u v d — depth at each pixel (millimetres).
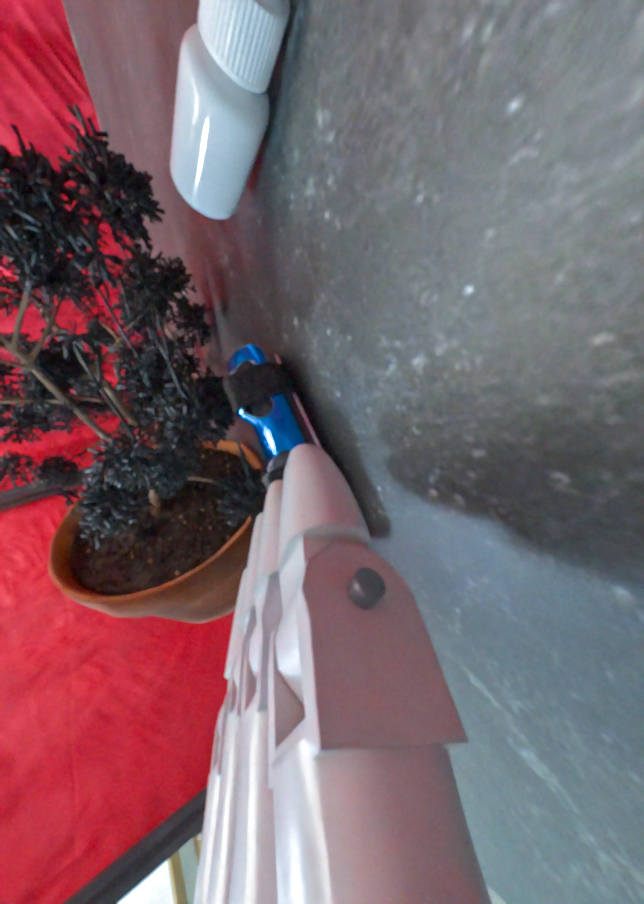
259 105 76
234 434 309
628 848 60
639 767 52
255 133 79
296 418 125
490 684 81
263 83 72
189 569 169
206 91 70
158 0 122
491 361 52
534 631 62
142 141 233
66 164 101
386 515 99
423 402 68
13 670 579
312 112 69
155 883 2000
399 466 84
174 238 248
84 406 250
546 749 71
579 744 62
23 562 716
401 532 94
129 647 633
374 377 81
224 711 59
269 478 105
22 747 512
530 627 63
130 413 202
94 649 618
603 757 58
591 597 50
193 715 569
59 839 454
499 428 54
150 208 114
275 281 113
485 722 89
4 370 175
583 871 73
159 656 622
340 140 64
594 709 56
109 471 100
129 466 102
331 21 57
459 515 70
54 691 572
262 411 113
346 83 59
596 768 60
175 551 179
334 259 79
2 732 524
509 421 52
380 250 65
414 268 59
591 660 54
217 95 71
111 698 566
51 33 382
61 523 197
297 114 73
